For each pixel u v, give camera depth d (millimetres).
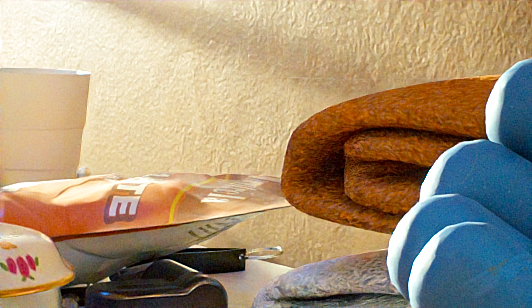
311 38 742
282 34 760
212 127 812
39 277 469
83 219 566
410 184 335
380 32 703
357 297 379
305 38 746
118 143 887
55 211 574
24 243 477
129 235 558
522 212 164
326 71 735
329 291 370
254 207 547
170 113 842
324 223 744
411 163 332
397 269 155
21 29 968
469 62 659
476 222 141
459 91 338
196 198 562
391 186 337
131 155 877
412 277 140
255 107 781
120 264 589
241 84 789
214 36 805
